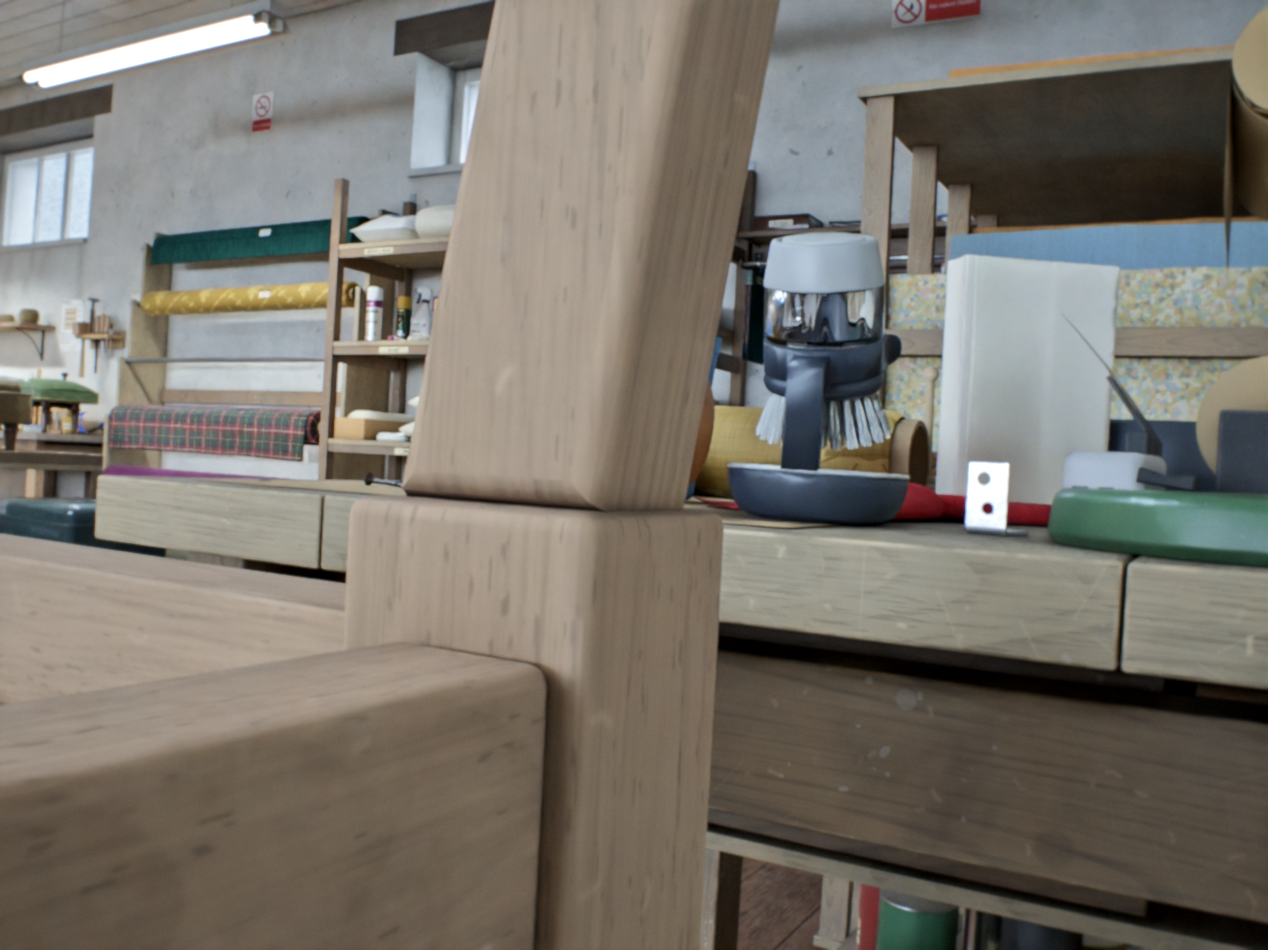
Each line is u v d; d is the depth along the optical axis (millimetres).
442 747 124
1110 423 793
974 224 3543
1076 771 401
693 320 165
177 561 238
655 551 158
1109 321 753
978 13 3689
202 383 5587
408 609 157
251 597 191
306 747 106
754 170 4093
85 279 6106
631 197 148
